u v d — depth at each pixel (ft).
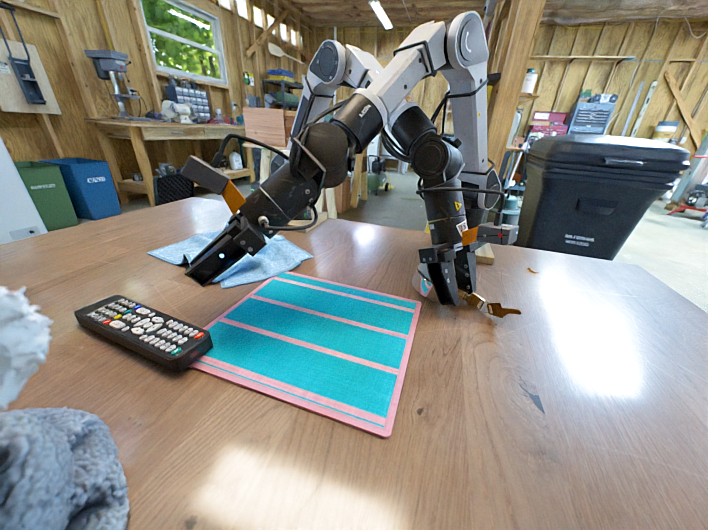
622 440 0.837
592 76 17.741
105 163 8.401
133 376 0.929
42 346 0.412
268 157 8.406
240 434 0.781
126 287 1.393
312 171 1.038
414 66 1.169
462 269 1.474
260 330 1.155
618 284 1.777
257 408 0.855
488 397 0.945
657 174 4.250
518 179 16.709
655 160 4.181
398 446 0.779
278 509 0.636
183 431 0.778
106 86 9.156
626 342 1.257
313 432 0.799
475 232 1.258
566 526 0.641
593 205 4.698
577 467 0.760
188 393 0.885
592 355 1.165
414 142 1.344
